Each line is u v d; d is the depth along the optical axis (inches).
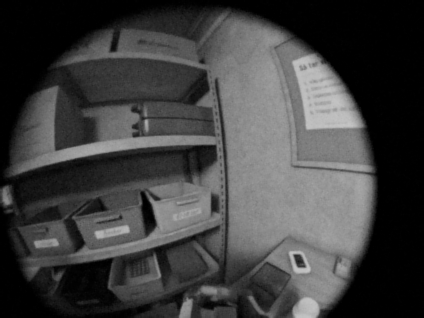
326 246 10.21
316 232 11.88
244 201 25.50
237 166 25.63
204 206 24.15
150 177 34.87
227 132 26.02
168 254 35.08
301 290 7.17
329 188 10.01
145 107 17.43
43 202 20.96
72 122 16.73
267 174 19.19
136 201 32.49
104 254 16.14
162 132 19.56
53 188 22.31
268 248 20.47
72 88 14.07
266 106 15.79
